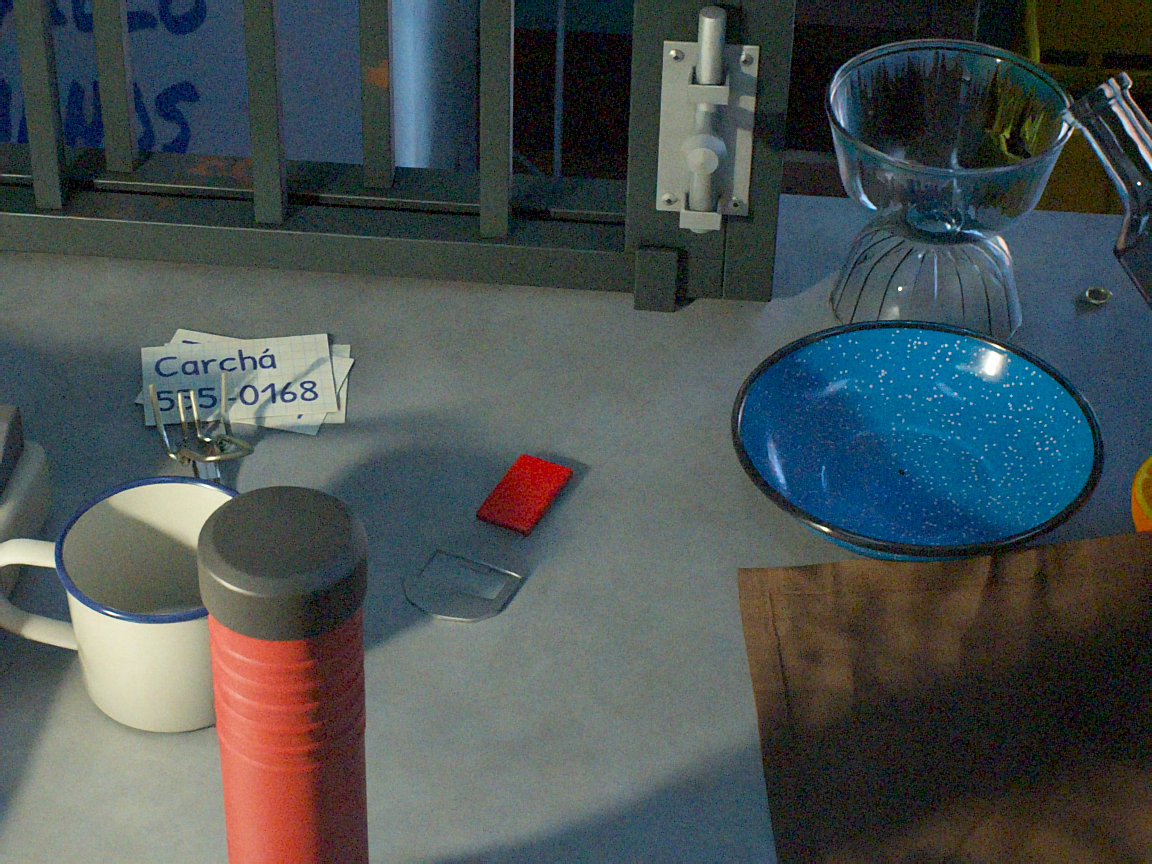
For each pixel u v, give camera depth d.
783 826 0.928
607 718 0.972
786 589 1.016
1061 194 2.460
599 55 2.831
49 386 1.131
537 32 2.827
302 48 2.211
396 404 1.113
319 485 1.076
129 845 0.935
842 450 1.074
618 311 1.155
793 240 1.189
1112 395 1.099
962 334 1.087
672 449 1.085
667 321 1.149
